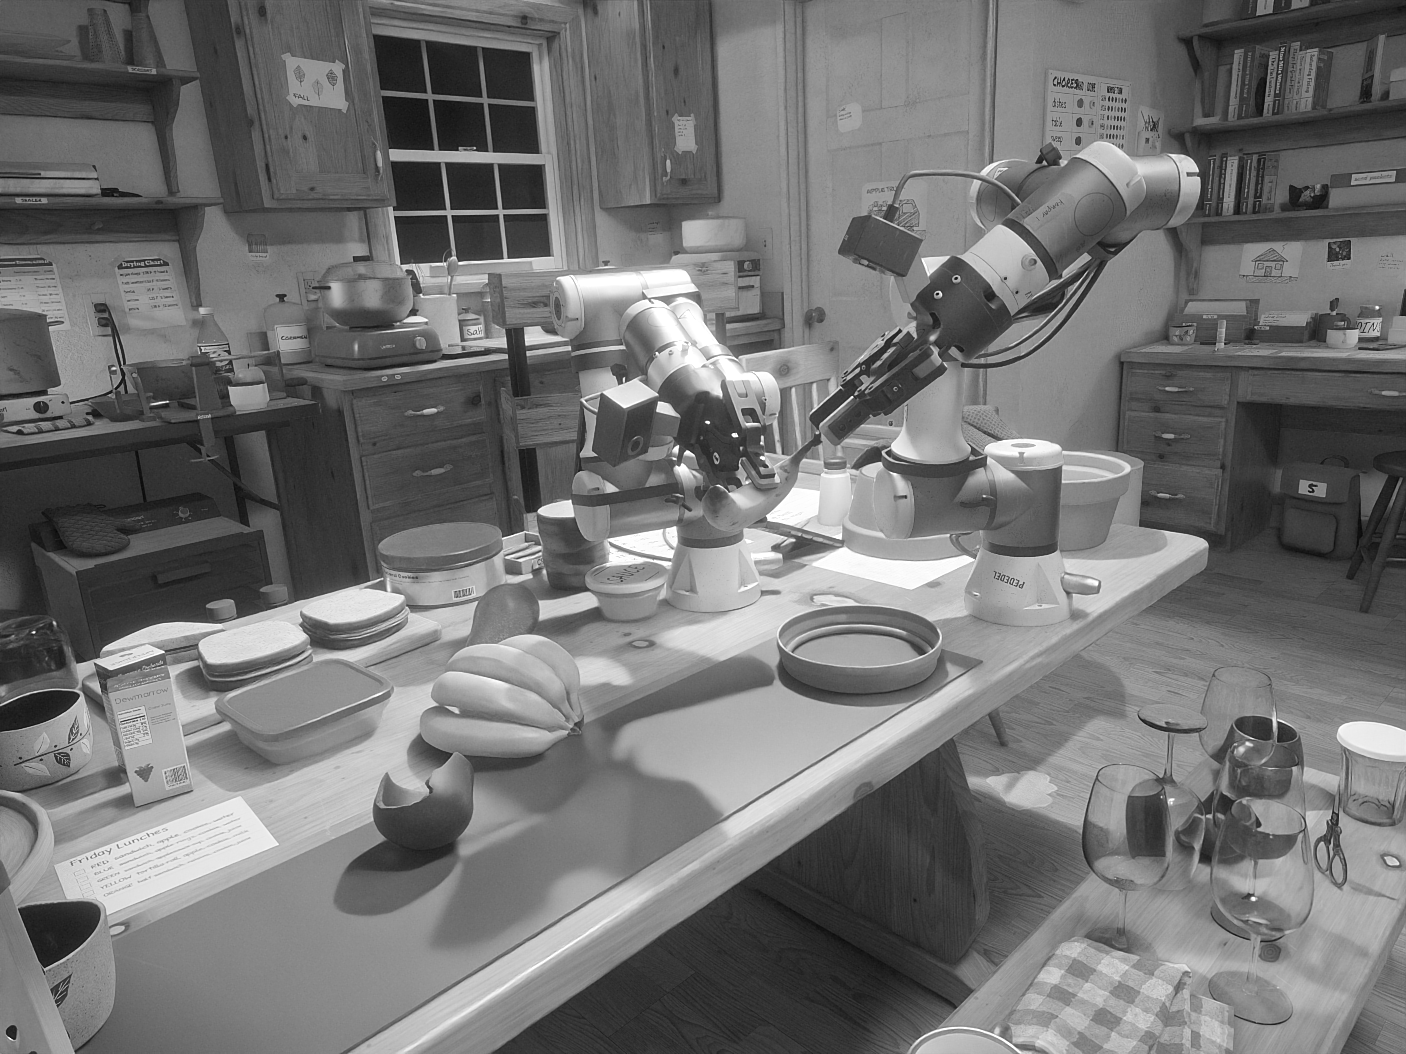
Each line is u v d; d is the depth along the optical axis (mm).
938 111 3317
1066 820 2080
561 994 674
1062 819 2084
